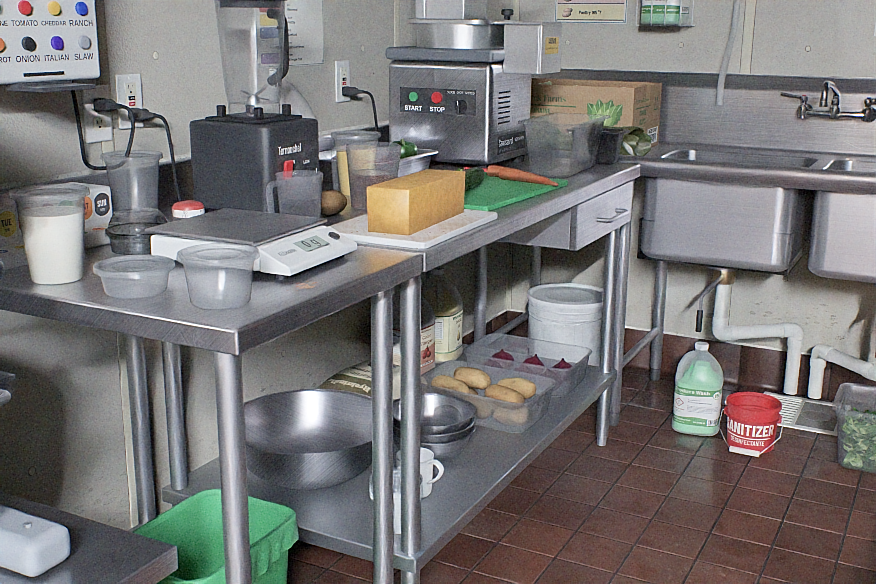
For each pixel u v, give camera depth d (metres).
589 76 3.786
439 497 2.338
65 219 1.596
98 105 2.064
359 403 2.554
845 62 3.393
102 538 1.541
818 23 3.405
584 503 2.861
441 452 2.455
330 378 2.860
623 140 3.219
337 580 2.457
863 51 3.361
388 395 1.901
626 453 3.189
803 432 3.364
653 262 3.859
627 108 3.340
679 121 3.648
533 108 3.491
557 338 3.516
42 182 1.982
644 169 3.078
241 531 1.540
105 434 2.237
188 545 2.025
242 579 1.560
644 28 3.675
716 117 3.585
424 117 2.877
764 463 3.126
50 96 1.987
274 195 2.122
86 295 1.563
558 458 3.148
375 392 1.898
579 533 2.691
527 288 4.130
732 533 2.698
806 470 3.079
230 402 1.483
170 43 2.262
